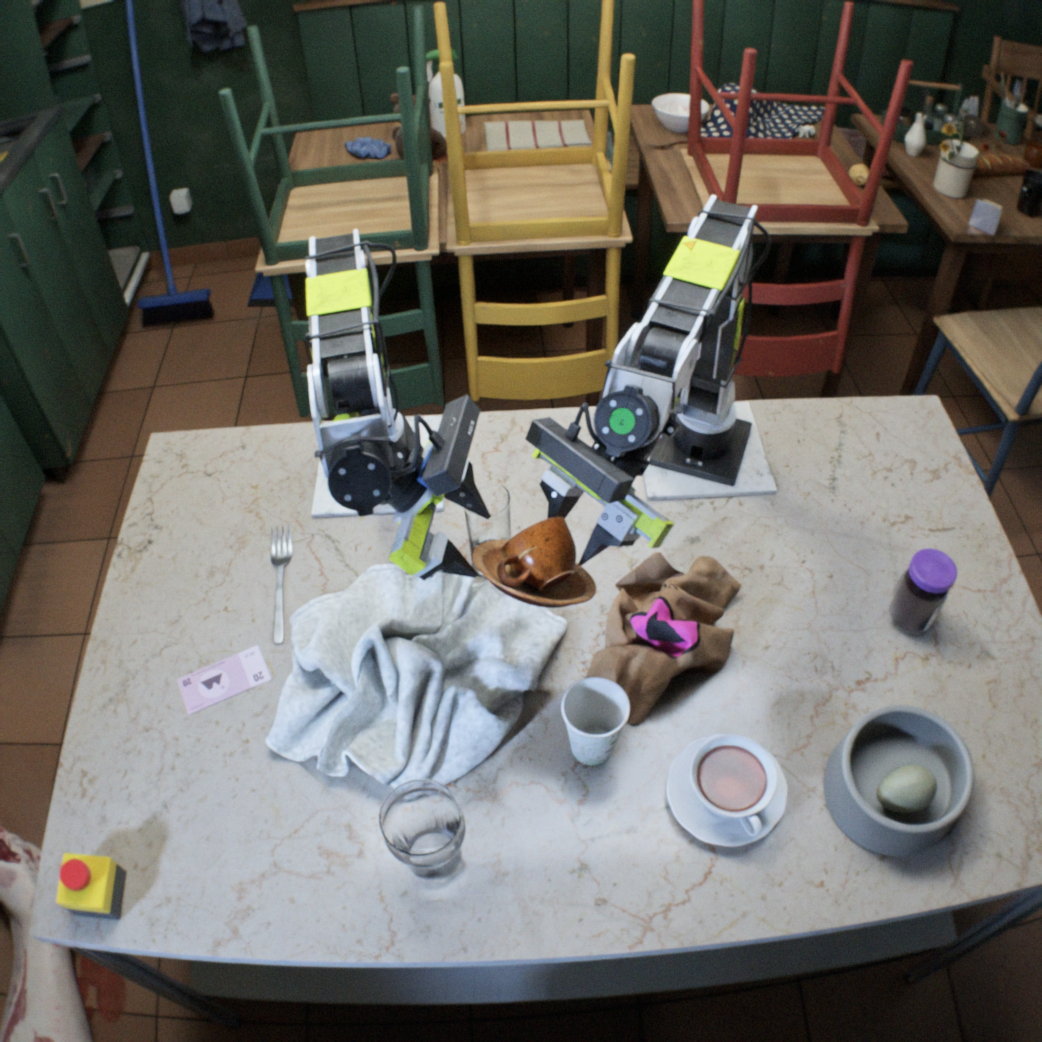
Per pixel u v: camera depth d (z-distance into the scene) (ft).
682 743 3.599
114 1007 5.007
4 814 5.940
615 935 3.074
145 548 4.360
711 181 6.562
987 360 6.892
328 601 4.046
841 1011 4.970
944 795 3.305
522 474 4.632
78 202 8.247
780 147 7.112
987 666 3.761
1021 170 7.212
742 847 3.283
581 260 9.675
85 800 3.432
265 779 3.522
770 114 7.850
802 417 4.873
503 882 3.227
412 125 5.377
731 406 4.497
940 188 6.893
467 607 4.056
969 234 6.499
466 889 3.210
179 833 3.351
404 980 4.596
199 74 8.922
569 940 3.068
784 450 4.704
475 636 3.815
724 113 5.968
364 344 2.941
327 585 4.186
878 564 4.177
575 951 3.038
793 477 4.572
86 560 7.624
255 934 3.078
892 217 6.619
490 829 3.374
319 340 2.966
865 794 3.338
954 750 3.307
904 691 3.706
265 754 3.599
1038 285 10.238
